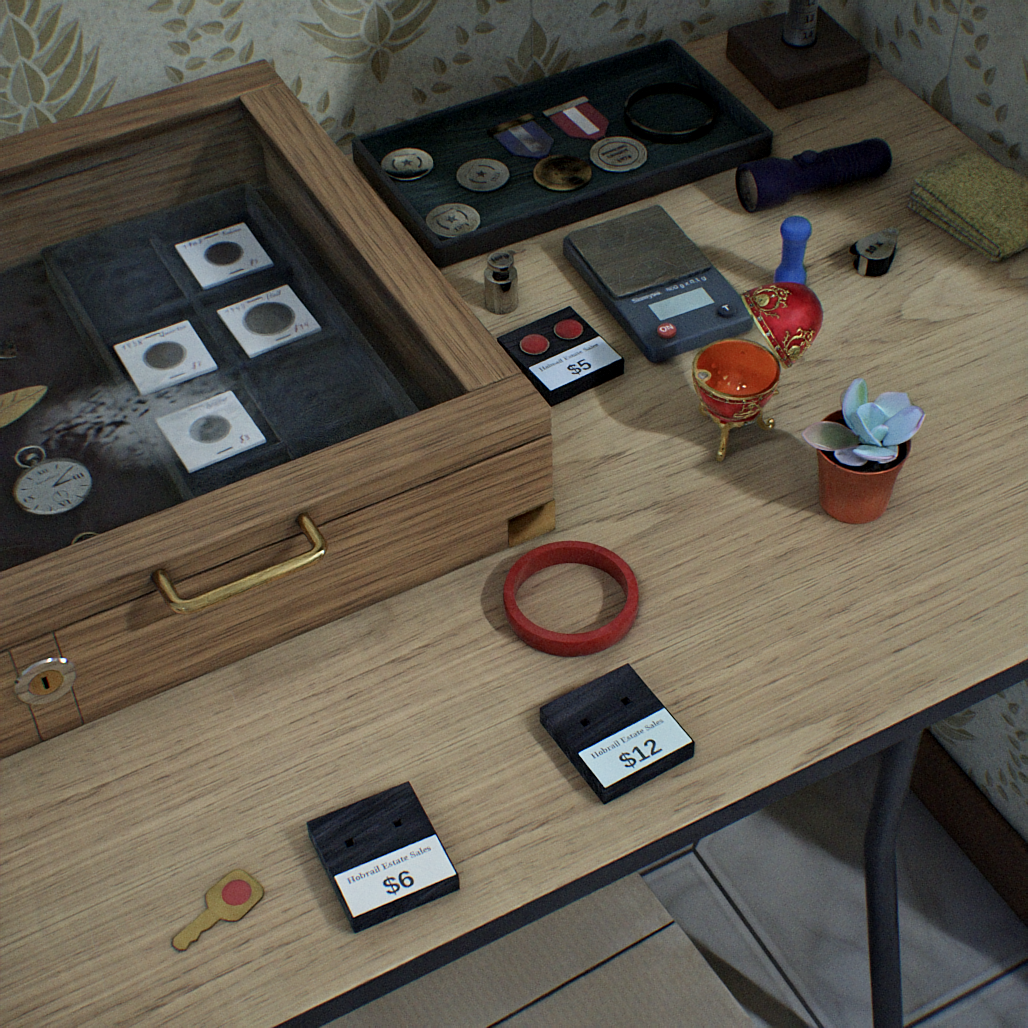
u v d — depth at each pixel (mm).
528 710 955
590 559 1021
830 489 1029
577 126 1310
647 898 1437
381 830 890
